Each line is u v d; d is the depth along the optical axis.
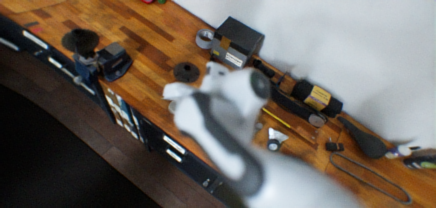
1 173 1.520
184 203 1.621
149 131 1.302
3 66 1.866
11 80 1.820
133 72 1.094
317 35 1.048
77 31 0.812
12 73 1.849
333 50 1.053
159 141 1.329
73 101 1.824
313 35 1.059
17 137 1.624
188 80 1.126
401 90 1.003
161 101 1.047
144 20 1.276
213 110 0.407
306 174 0.293
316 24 1.015
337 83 1.162
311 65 1.179
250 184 0.291
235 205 1.335
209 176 1.223
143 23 1.263
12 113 1.697
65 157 1.606
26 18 1.123
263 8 1.112
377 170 1.095
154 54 1.172
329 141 1.122
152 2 1.362
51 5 1.195
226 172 0.321
